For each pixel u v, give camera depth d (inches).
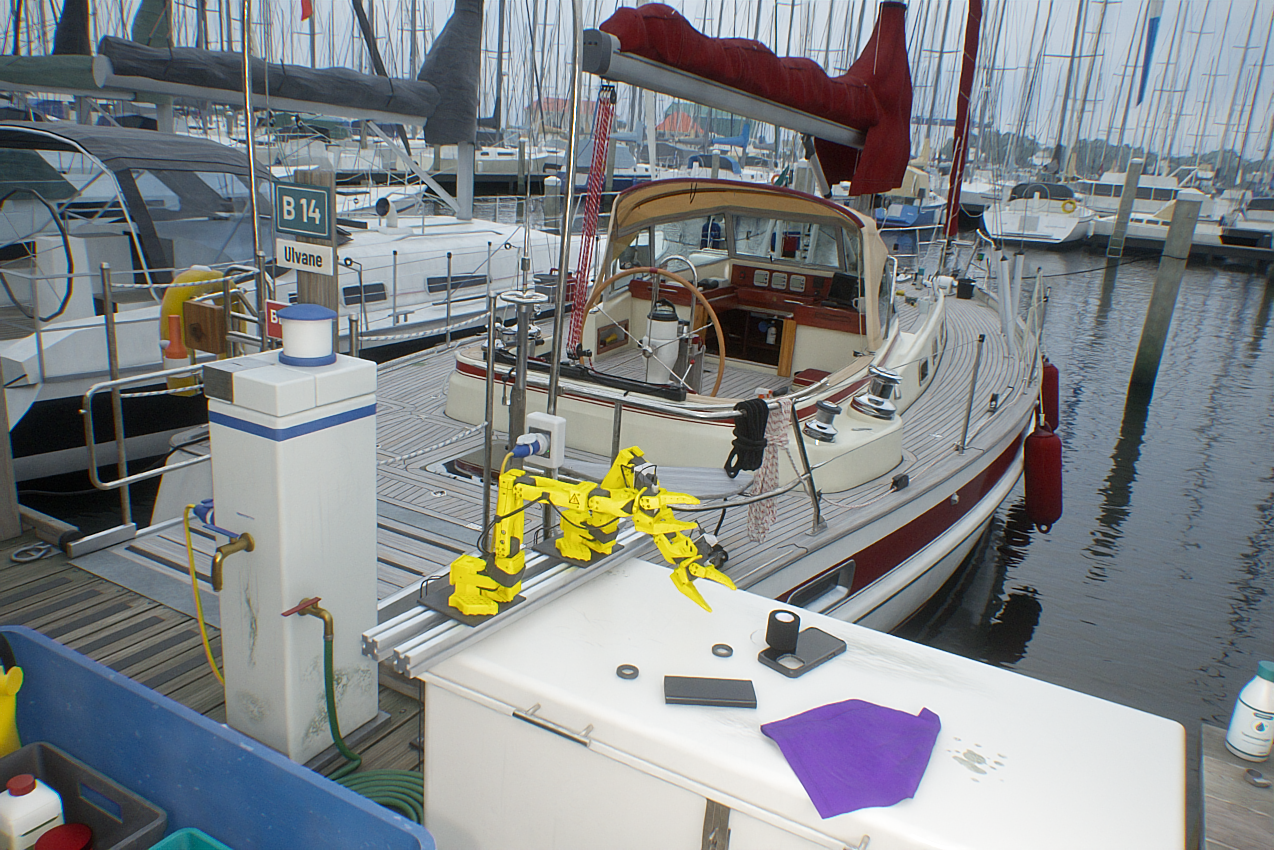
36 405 221.81
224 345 158.52
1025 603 226.92
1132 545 267.77
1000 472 221.63
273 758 51.64
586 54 166.93
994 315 383.24
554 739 61.39
